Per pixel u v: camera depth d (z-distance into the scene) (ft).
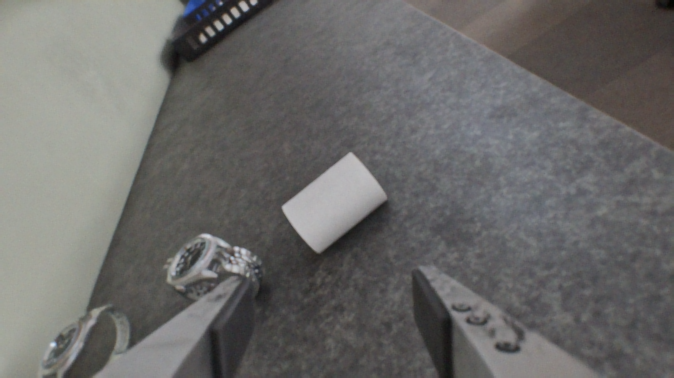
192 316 0.286
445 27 1.412
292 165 1.344
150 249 1.492
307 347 0.823
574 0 6.444
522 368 0.197
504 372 0.194
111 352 1.185
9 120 1.643
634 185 0.684
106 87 2.438
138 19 3.541
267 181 1.363
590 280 0.623
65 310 1.385
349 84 1.518
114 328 1.264
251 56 2.505
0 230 1.345
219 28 3.605
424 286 0.324
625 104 4.625
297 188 1.235
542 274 0.668
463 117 1.040
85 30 2.610
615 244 0.638
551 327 0.608
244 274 0.928
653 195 0.657
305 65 1.899
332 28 2.042
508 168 0.852
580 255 0.656
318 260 0.975
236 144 1.714
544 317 0.623
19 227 1.411
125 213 1.873
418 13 1.609
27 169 1.582
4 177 1.472
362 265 0.890
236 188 1.449
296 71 1.910
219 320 0.283
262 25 2.895
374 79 1.438
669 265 0.580
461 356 0.248
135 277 1.411
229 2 3.207
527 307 0.646
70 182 1.742
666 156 0.688
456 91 1.130
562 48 5.838
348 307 0.835
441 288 0.312
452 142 0.999
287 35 2.389
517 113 0.945
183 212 1.551
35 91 1.874
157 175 1.983
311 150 1.343
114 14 3.153
